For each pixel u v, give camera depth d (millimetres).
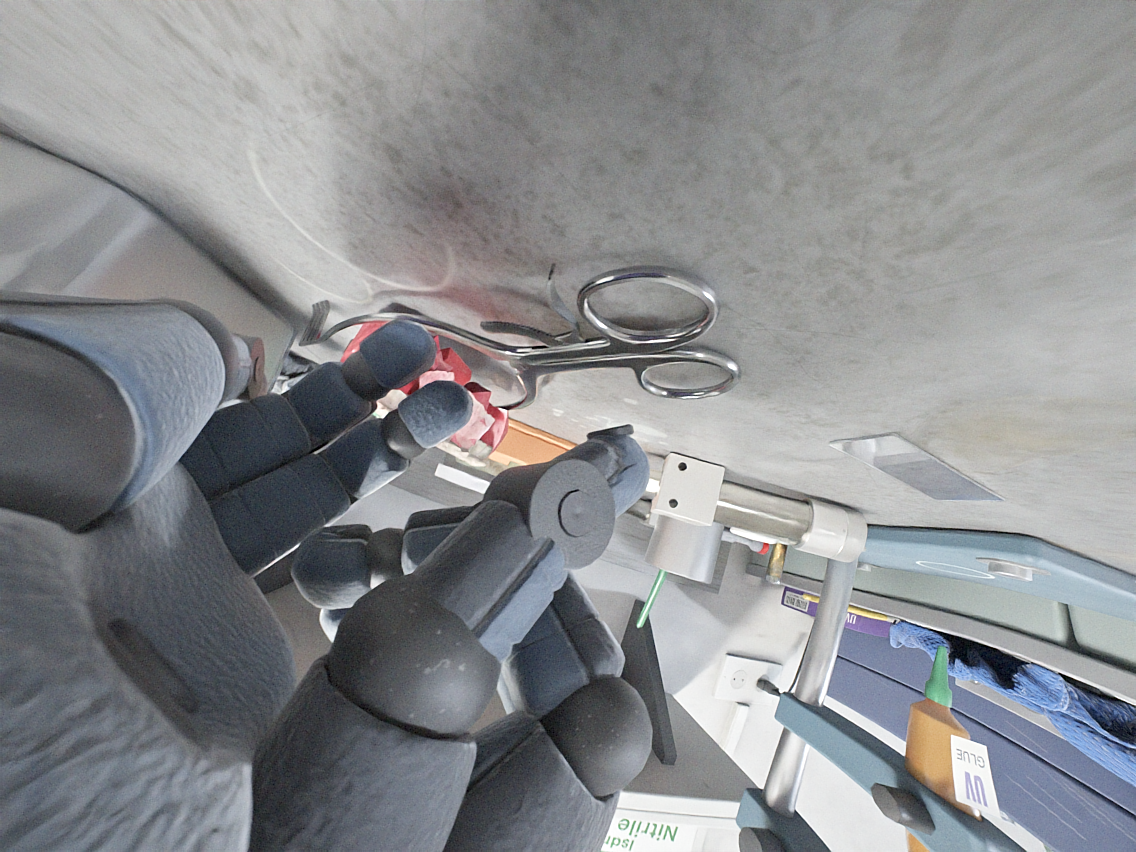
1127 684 206
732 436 152
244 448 72
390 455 91
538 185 63
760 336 82
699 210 56
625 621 590
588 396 167
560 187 62
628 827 295
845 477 149
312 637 371
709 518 193
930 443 94
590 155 53
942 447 93
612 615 588
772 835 207
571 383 159
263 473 76
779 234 54
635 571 610
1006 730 318
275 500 73
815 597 420
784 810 224
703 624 613
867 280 55
